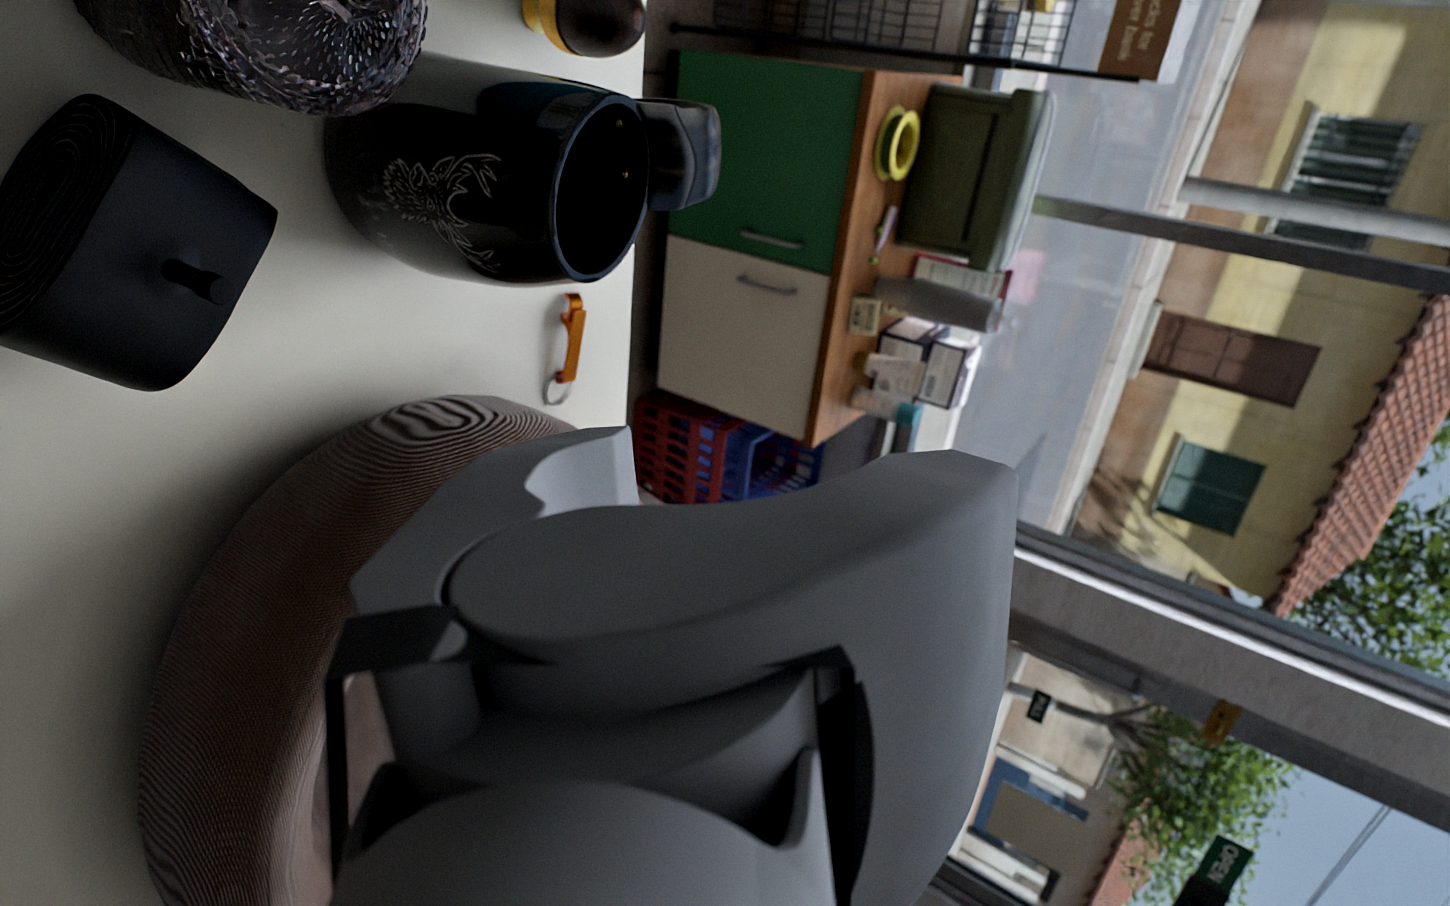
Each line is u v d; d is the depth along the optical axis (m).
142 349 0.304
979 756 0.169
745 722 0.104
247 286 0.399
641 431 1.999
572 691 0.104
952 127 1.548
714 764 0.100
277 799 0.388
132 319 0.294
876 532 0.124
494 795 0.089
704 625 0.104
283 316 0.419
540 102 0.354
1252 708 1.799
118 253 0.283
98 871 0.439
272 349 0.420
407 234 0.397
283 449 0.445
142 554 0.401
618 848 0.082
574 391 0.631
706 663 0.106
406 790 0.111
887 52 1.420
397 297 0.471
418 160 0.373
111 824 0.436
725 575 0.114
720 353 1.767
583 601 0.110
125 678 0.416
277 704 0.377
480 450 0.439
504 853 0.081
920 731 0.140
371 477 0.408
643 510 0.137
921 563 0.128
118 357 0.302
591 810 0.086
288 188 0.399
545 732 0.105
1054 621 1.999
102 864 0.440
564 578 0.116
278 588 0.381
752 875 0.088
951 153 1.560
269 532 0.398
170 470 0.399
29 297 0.277
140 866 0.460
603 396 0.663
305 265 0.419
